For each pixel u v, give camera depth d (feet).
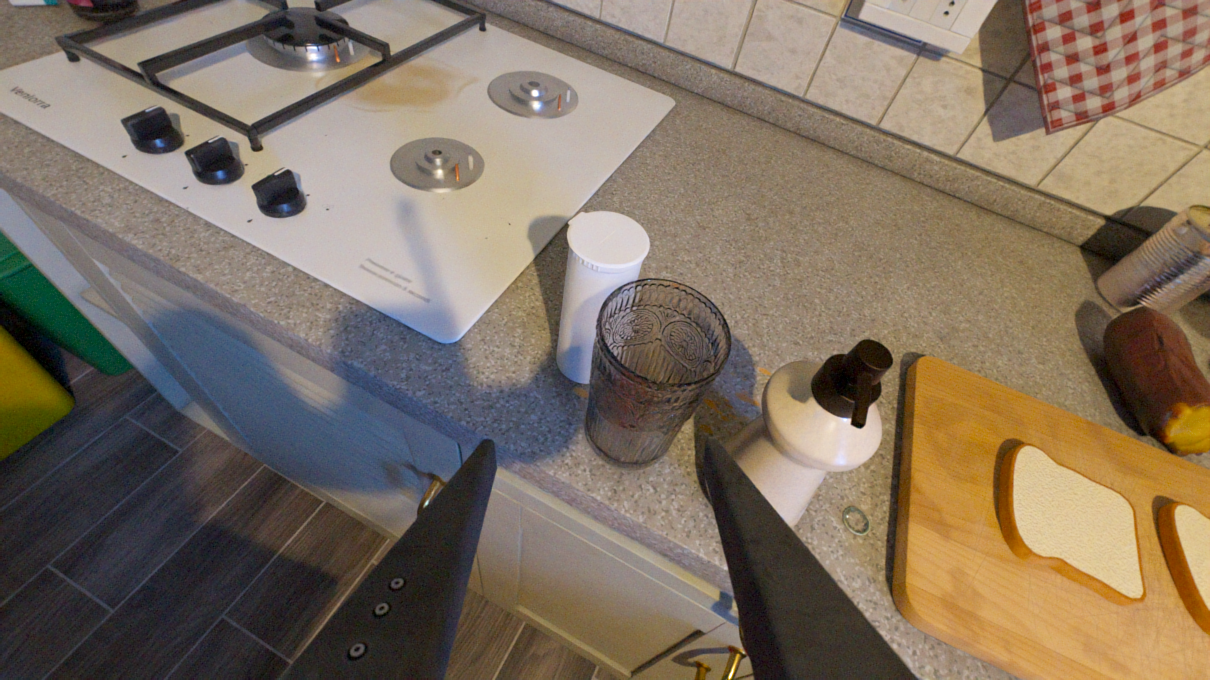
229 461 3.961
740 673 1.990
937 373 1.549
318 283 1.460
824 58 2.175
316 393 2.002
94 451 3.852
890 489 1.353
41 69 1.803
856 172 2.285
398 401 1.355
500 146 1.957
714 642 1.875
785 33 2.175
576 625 2.820
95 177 1.566
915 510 1.261
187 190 1.571
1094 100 1.718
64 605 3.279
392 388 1.312
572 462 1.258
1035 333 1.821
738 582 0.452
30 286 3.355
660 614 2.024
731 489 0.511
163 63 1.726
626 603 2.126
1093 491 1.331
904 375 1.603
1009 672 1.114
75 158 1.599
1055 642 1.123
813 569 0.421
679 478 1.278
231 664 3.235
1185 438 1.516
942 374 1.550
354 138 1.847
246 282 1.423
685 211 1.923
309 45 2.040
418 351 1.378
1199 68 1.637
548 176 1.893
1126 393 1.632
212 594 3.437
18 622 3.194
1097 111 1.734
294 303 1.407
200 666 3.206
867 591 1.184
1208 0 1.496
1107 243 2.151
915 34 1.892
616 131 2.147
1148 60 1.612
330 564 3.652
